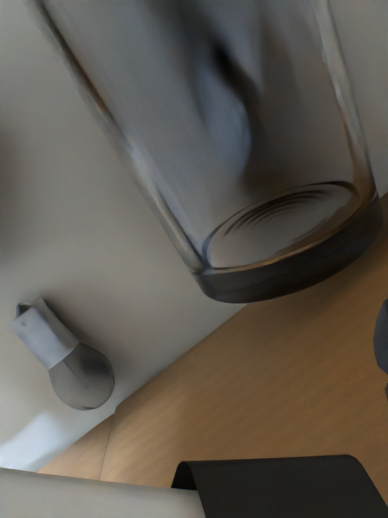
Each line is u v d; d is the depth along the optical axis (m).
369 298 0.178
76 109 0.231
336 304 0.189
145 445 0.207
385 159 0.234
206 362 0.226
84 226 0.244
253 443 0.162
